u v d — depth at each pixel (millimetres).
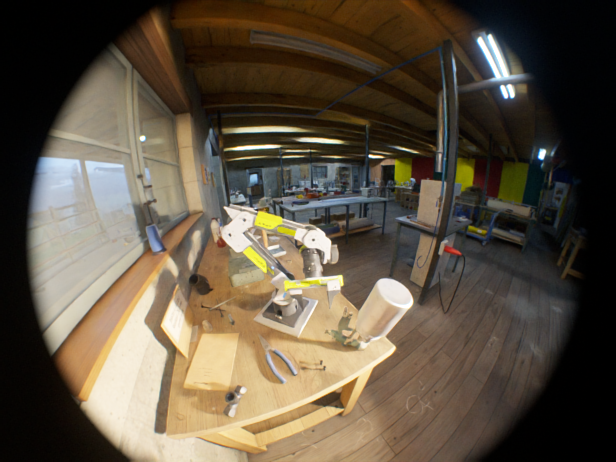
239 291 759
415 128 3609
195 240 1159
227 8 524
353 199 3357
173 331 391
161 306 490
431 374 909
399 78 1587
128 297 336
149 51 374
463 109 1918
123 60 316
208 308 642
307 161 11396
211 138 2848
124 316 276
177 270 724
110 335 212
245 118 2969
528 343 767
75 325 200
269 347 469
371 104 2597
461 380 782
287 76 1693
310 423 624
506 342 889
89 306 254
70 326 177
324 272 2443
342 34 882
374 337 374
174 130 1144
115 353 213
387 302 314
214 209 2456
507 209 2355
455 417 573
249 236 506
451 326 1265
